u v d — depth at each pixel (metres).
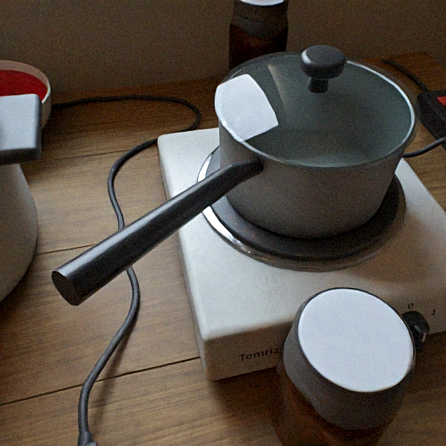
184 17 0.692
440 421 0.378
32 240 0.449
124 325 0.416
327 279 0.388
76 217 0.515
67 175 0.560
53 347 0.412
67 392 0.386
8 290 0.427
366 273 0.393
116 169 0.563
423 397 0.390
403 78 0.718
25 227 0.433
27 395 0.385
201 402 0.382
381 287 0.384
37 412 0.376
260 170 0.351
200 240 0.413
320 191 0.354
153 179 0.558
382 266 0.398
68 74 0.713
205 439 0.364
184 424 0.371
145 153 0.590
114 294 0.449
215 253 0.404
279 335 0.367
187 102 0.657
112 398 0.383
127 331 0.423
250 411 0.378
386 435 0.370
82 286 0.236
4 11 0.634
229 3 0.693
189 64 0.746
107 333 0.421
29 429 0.368
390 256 0.406
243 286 0.381
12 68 0.608
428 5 0.777
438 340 0.424
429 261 0.403
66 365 0.401
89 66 0.711
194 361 0.405
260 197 0.379
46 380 0.393
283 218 0.384
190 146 0.501
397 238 0.420
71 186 0.547
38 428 0.368
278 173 0.350
